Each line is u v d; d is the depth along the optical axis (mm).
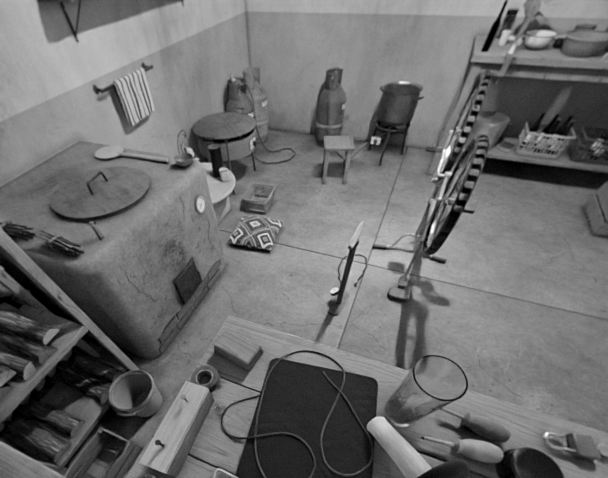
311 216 2364
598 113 2320
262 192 2500
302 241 2188
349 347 1642
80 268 1051
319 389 568
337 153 2963
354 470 483
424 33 2334
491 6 2107
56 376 1518
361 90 2774
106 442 1365
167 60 2037
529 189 2462
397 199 2454
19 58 1314
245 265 2063
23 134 1415
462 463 368
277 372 592
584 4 1958
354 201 2462
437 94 2593
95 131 1731
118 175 1354
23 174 1455
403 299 1779
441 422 527
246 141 2326
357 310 1791
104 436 1340
